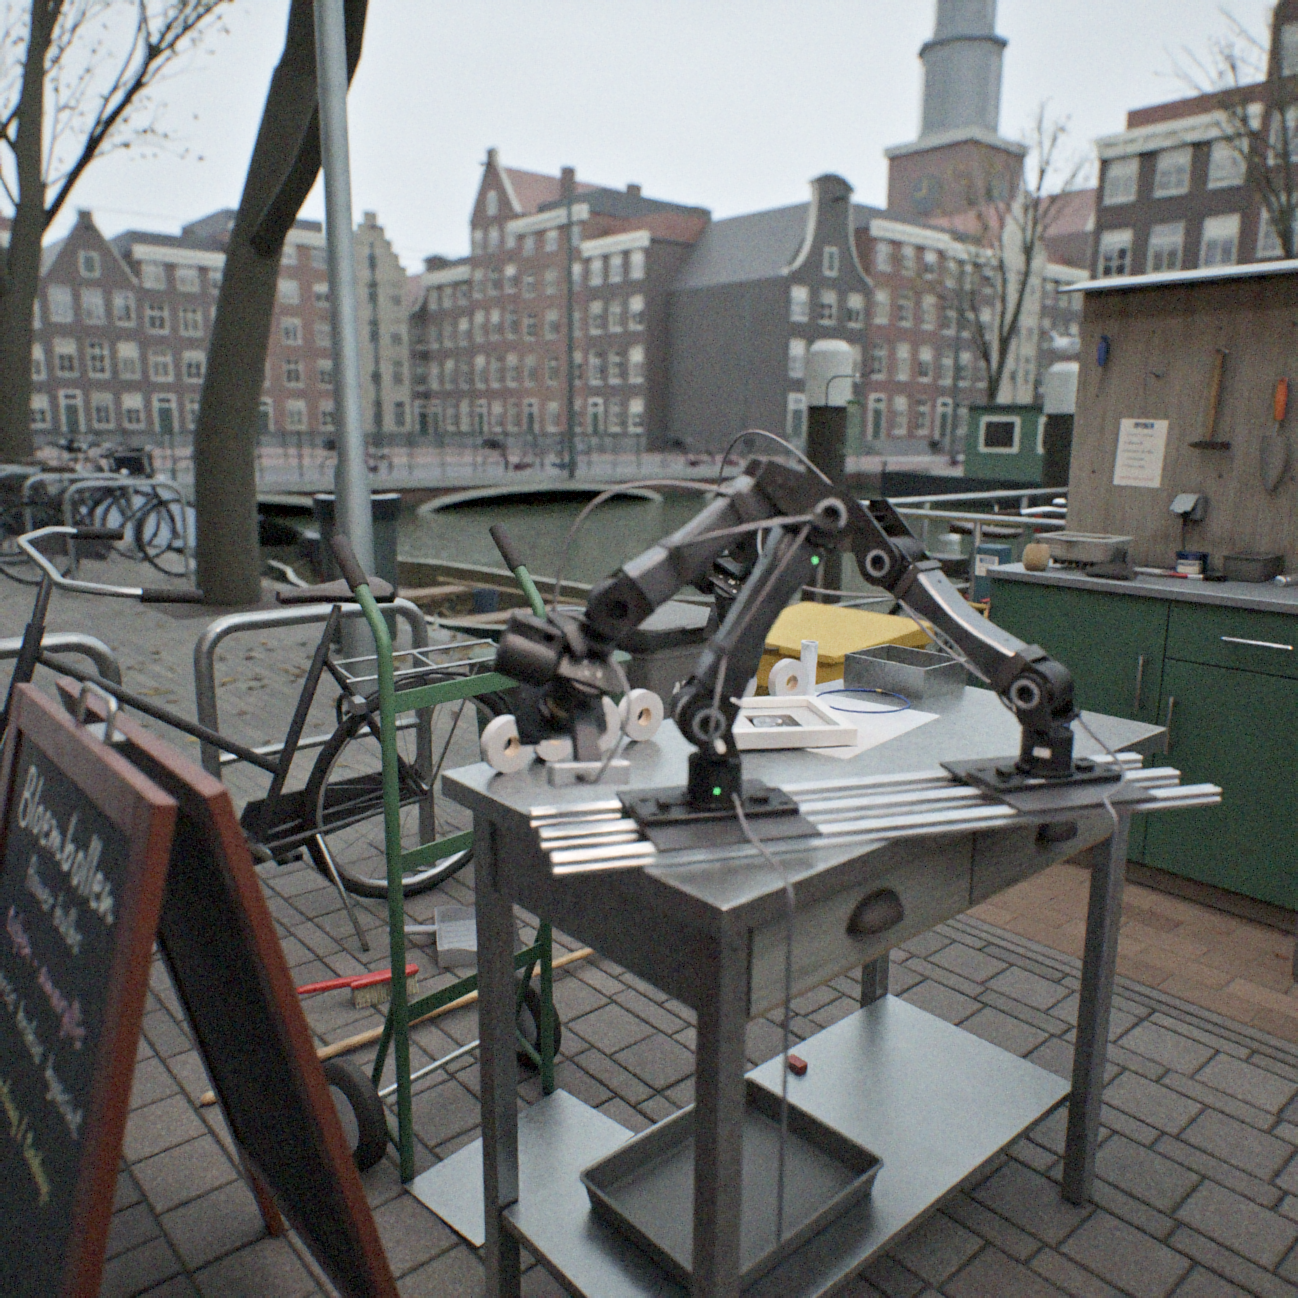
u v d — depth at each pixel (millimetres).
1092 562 3229
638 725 1577
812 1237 1491
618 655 3336
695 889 1076
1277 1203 1852
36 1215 1127
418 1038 2325
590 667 1150
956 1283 1665
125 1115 991
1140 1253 1730
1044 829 1508
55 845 1214
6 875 1370
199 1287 1650
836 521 1144
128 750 1205
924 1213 1551
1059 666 1336
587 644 1140
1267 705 2781
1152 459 3362
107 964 1039
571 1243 1477
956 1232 1771
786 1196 1565
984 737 1621
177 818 1161
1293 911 2834
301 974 2590
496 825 1423
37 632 2152
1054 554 3312
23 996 1252
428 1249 1727
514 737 1445
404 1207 1819
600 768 1149
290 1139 1333
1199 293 3197
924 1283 1668
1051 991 2539
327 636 2591
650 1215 1525
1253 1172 1923
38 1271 1102
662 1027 2372
